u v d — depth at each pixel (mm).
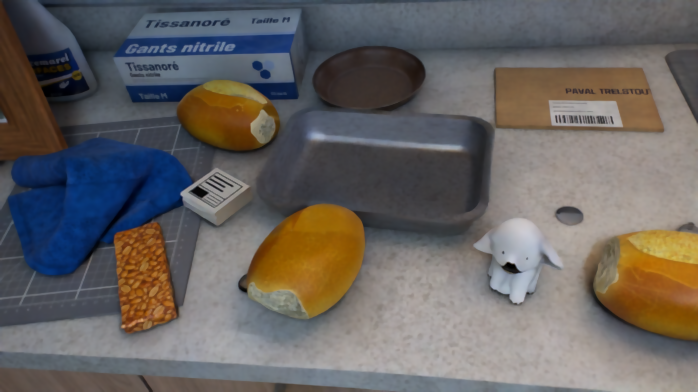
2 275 551
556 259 459
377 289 505
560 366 440
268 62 701
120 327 499
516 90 703
